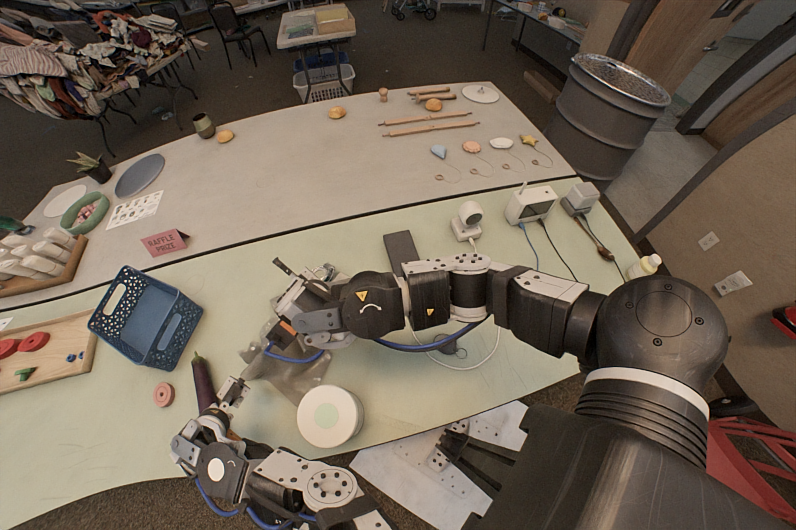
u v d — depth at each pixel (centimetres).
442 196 86.2
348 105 114.4
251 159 96.6
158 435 50.0
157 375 57.1
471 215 69.2
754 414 104.8
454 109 112.9
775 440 84.6
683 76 159.8
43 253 64.9
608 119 126.8
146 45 170.4
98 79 147.7
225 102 263.0
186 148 103.0
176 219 82.4
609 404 16.1
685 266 133.3
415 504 66.0
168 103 279.2
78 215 80.9
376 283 31.7
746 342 103.6
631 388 15.6
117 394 53.6
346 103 115.4
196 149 102.1
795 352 90.3
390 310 31.2
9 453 46.7
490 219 81.8
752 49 184.3
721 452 101.3
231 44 382.3
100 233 80.4
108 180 96.3
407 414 55.5
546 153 99.0
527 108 249.9
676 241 136.6
